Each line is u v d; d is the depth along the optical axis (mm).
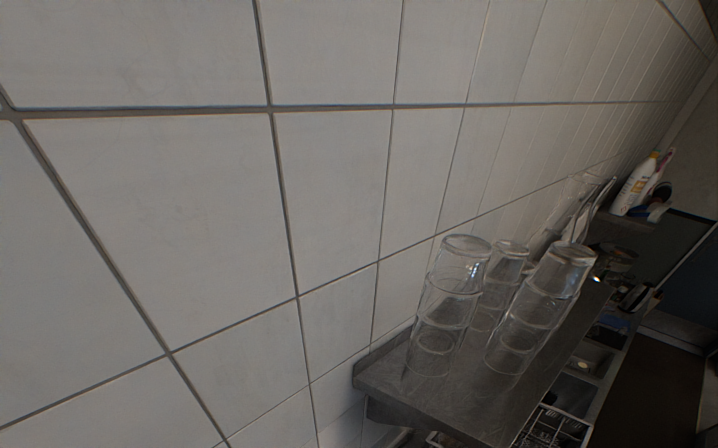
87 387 230
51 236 171
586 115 699
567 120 633
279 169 246
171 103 176
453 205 483
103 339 220
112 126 164
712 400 3193
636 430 2779
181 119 183
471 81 354
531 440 1344
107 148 167
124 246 198
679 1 730
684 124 2601
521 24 361
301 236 297
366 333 508
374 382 557
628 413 2906
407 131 323
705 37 1196
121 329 225
